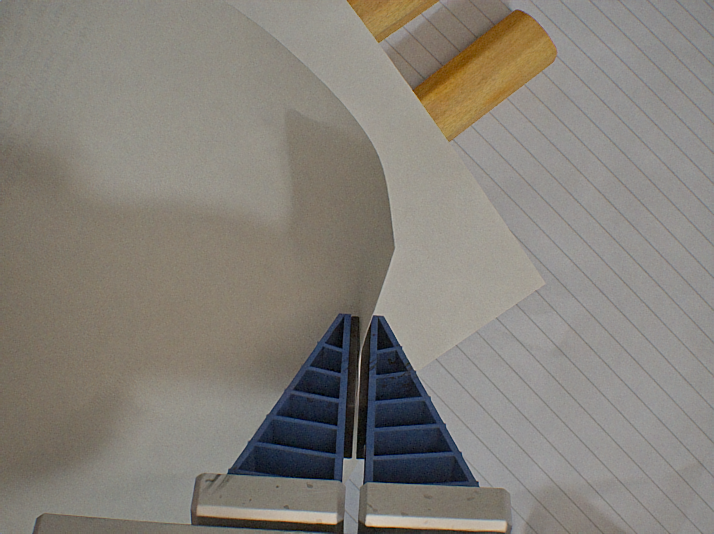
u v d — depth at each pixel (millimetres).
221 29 329
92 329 351
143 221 349
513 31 393
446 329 390
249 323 352
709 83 411
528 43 392
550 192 404
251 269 347
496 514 263
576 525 385
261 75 328
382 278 294
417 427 290
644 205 403
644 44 413
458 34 413
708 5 416
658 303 398
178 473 356
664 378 393
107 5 337
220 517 262
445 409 391
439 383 393
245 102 333
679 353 395
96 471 353
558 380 393
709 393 393
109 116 344
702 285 399
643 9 415
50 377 350
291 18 379
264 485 267
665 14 415
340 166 318
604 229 402
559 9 415
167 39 336
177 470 356
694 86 410
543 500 387
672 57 412
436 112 389
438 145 386
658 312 397
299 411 301
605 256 400
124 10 336
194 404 355
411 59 411
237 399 355
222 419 356
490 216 386
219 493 265
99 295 351
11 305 349
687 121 408
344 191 319
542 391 393
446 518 262
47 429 350
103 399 352
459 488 268
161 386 354
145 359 353
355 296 326
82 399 352
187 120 341
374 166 304
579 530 385
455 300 389
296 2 377
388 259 290
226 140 339
